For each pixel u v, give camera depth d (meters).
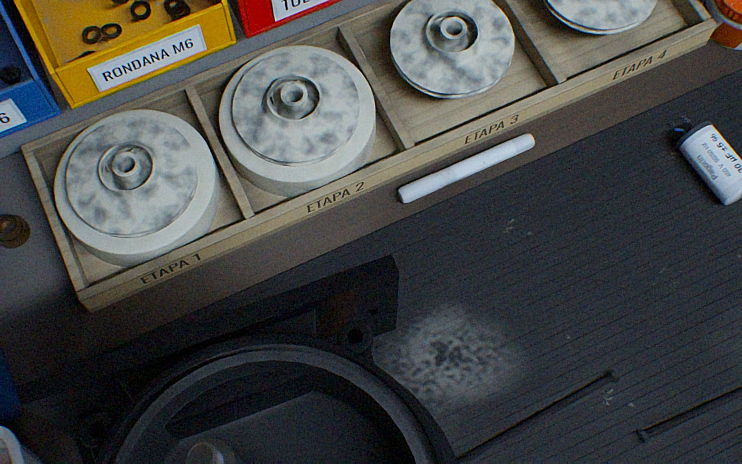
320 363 0.414
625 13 0.846
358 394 0.426
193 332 0.434
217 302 0.807
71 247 0.804
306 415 0.465
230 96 0.835
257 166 0.809
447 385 0.777
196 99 0.847
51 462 0.764
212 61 0.887
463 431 0.763
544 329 0.792
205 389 0.430
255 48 0.900
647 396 0.769
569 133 0.865
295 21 0.890
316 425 0.464
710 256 0.814
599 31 0.850
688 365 0.778
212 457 0.246
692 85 0.881
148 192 0.786
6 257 0.831
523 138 0.848
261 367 0.426
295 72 0.828
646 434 0.748
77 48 0.558
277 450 0.462
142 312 0.810
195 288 0.817
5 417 0.754
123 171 0.800
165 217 0.783
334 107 0.815
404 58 0.834
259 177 0.814
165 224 0.788
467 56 0.826
